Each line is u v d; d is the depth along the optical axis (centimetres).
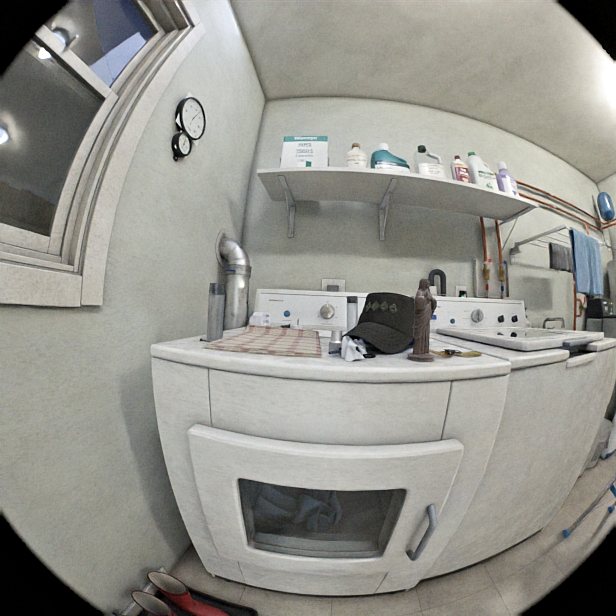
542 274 104.2
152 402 52.8
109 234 37.3
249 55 84.8
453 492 30.3
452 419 31.9
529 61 41.2
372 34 68.4
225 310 95.0
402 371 33.0
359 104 121.3
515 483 30.8
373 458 29.6
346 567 27.5
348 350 38.8
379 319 50.2
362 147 119.0
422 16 47.6
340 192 102.1
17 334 15.6
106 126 30.8
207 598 22.3
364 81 106.1
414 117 117.7
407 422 32.6
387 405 33.1
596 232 97.3
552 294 102.4
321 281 116.1
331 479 29.9
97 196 32.1
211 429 33.9
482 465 30.2
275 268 118.4
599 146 55.4
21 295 16.4
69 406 25.2
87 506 18.3
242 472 31.1
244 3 47.0
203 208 79.2
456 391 32.2
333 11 55.6
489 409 31.2
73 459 21.3
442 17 43.6
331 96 122.9
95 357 34.9
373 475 29.4
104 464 29.5
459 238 111.2
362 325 50.4
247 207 122.1
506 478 31.4
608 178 74.6
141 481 39.6
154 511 39.3
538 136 97.4
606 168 67.7
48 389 20.9
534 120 84.9
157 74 34.8
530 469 30.6
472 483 30.0
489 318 89.9
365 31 67.1
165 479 50.0
